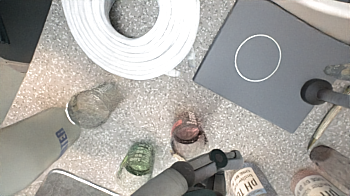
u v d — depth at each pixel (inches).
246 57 11.35
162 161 14.05
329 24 10.27
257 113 12.35
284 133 13.67
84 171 14.10
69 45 11.65
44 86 12.30
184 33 9.54
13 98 48.79
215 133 13.54
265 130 13.57
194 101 12.84
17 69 38.79
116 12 11.21
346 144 14.00
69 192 14.45
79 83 12.30
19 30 35.24
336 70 11.71
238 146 13.87
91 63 11.98
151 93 12.61
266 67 11.54
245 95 11.99
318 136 13.40
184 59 12.05
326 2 9.31
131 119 13.08
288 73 11.68
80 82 12.29
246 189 11.90
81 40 9.58
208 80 11.67
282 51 11.31
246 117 13.26
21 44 35.86
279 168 14.47
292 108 12.32
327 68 11.66
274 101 12.15
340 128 13.66
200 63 12.15
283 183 14.85
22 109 12.68
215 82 11.71
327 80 11.87
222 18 11.45
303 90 11.74
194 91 12.64
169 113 13.03
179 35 9.59
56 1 11.00
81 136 13.32
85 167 14.01
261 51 11.28
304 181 13.65
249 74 11.63
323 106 13.18
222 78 11.66
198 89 12.61
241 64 11.45
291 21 10.86
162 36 9.63
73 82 12.27
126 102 12.73
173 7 9.19
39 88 12.32
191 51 11.53
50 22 11.28
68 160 13.81
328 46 11.31
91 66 12.03
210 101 12.87
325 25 10.51
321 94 10.97
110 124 13.14
